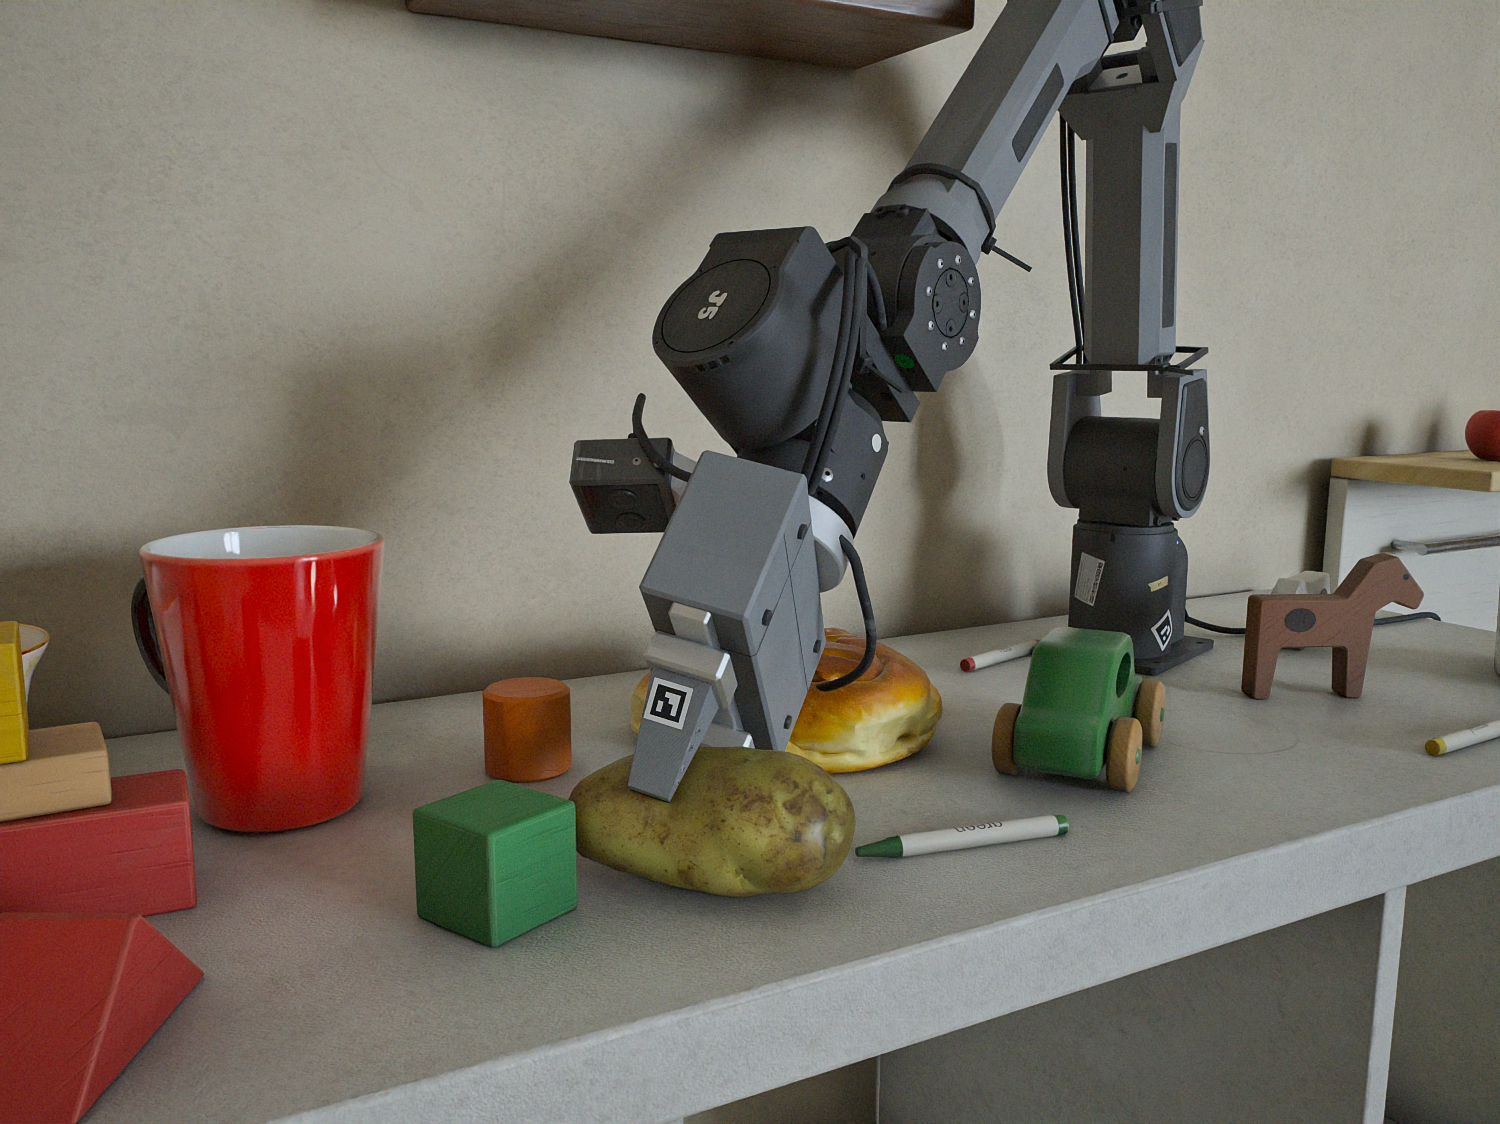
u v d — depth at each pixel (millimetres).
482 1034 360
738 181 769
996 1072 795
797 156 786
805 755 579
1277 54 975
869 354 524
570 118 712
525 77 696
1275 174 993
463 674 731
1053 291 902
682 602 433
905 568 875
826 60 767
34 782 414
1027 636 865
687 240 758
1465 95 1092
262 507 664
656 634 446
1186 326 971
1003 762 570
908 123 821
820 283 494
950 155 586
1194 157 949
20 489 608
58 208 599
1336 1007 573
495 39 685
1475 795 562
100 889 424
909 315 526
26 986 334
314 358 665
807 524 474
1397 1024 940
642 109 732
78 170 600
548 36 699
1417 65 1056
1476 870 877
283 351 657
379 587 524
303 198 650
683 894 453
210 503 651
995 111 591
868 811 535
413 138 672
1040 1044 756
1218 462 1011
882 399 548
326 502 679
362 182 663
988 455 896
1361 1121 566
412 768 588
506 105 694
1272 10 965
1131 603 774
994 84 607
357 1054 350
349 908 441
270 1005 376
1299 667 783
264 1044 354
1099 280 754
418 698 720
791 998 392
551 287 722
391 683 711
